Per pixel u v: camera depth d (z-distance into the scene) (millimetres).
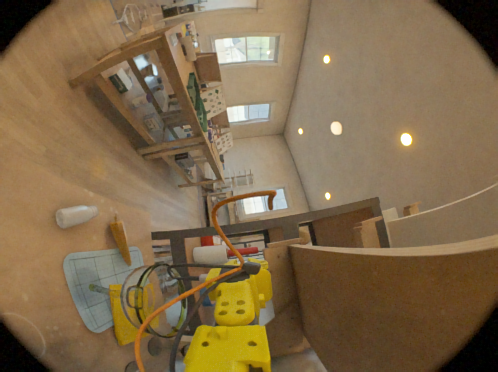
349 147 2513
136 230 368
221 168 2880
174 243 532
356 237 399
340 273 141
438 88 534
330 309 153
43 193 122
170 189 2553
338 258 147
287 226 545
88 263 177
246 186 5384
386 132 1570
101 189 1042
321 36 1753
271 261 368
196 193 4124
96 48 614
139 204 1598
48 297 63
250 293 90
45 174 127
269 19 1764
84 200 215
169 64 791
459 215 114
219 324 65
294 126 4853
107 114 1102
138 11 794
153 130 1524
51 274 93
